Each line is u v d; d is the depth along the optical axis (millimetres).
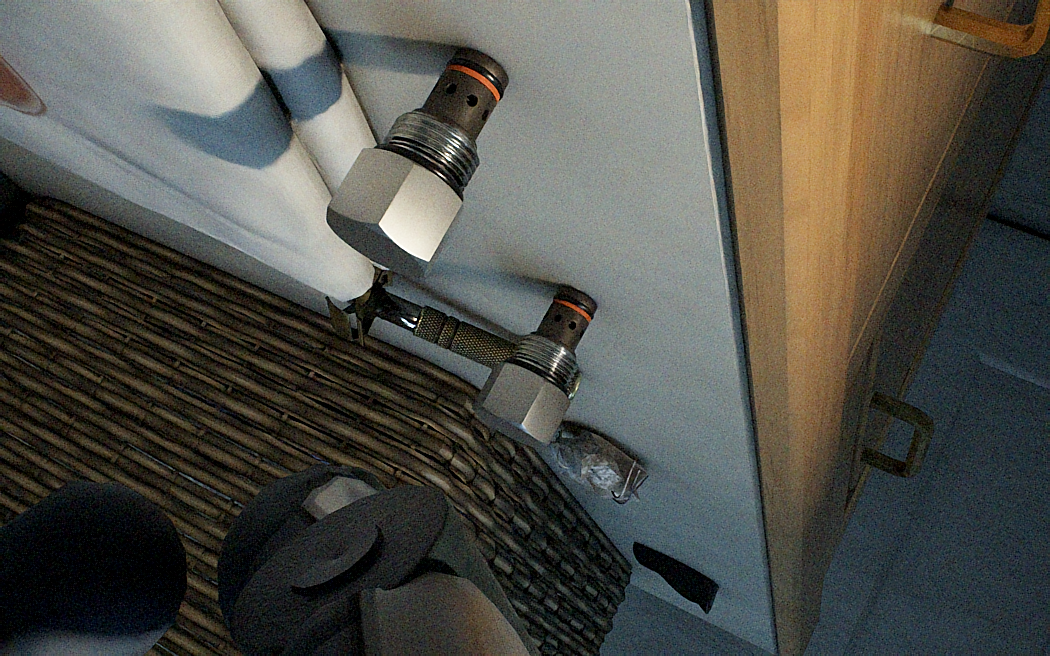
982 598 1797
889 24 294
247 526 88
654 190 264
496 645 63
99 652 81
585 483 521
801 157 223
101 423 587
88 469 575
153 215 565
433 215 233
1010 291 1951
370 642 63
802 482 436
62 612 79
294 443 556
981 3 439
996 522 1832
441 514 73
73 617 79
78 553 80
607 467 509
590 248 317
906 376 923
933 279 774
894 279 537
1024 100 911
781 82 199
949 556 1828
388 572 70
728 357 343
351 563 72
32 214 658
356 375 565
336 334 577
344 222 234
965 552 1825
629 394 434
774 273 271
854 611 1823
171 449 569
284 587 75
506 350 433
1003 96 717
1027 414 1880
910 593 1820
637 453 517
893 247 485
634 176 263
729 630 935
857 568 1845
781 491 449
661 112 230
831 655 1807
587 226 304
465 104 241
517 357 350
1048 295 1937
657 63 214
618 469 513
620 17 206
